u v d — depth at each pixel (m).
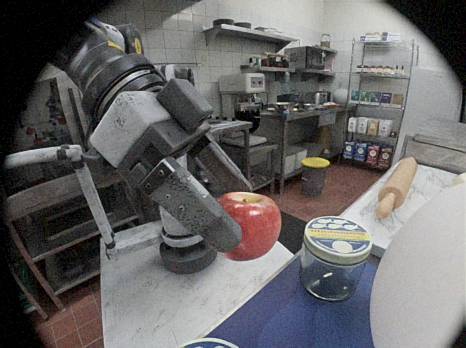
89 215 1.416
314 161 2.503
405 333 0.128
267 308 0.301
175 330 0.419
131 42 0.218
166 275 0.551
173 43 1.747
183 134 0.160
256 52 2.398
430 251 0.128
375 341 0.171
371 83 2.936
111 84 0.140
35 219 1.408
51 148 0.379
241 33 2.016
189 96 0.152
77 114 0.912
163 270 0.566
